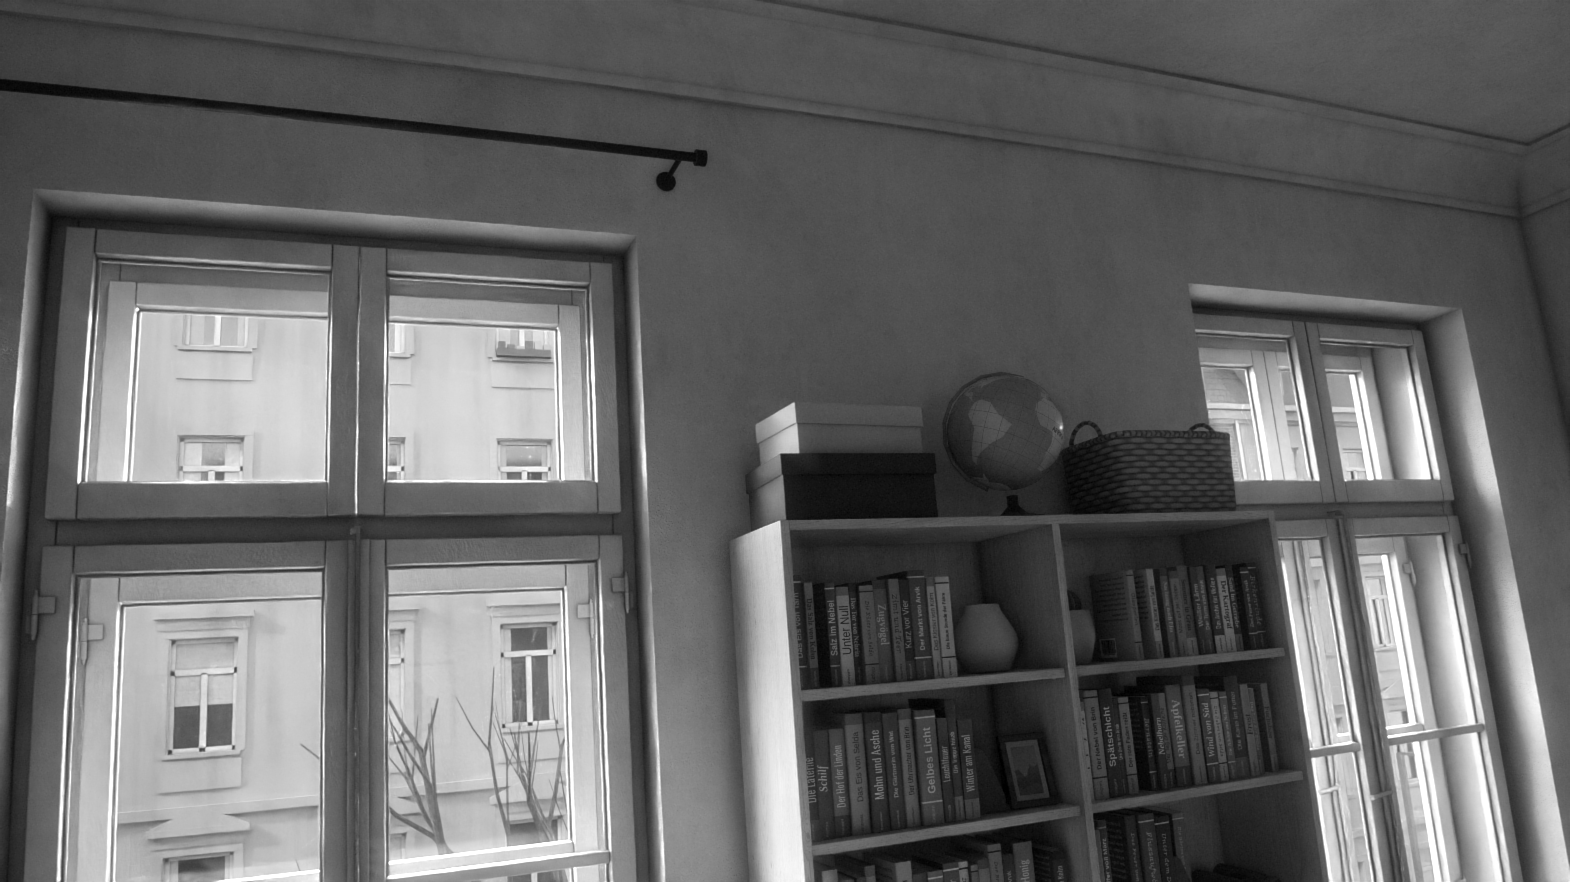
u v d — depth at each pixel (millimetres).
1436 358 3277
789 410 2009
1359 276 3053
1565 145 3189
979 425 2165
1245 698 2225
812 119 2460
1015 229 2612
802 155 2428
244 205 1957
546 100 2222
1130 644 2171
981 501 2408
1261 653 2234
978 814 1944
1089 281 2665
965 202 2573
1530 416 3217
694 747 2048
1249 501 2865
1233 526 2402
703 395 2211
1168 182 2844
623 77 2284
